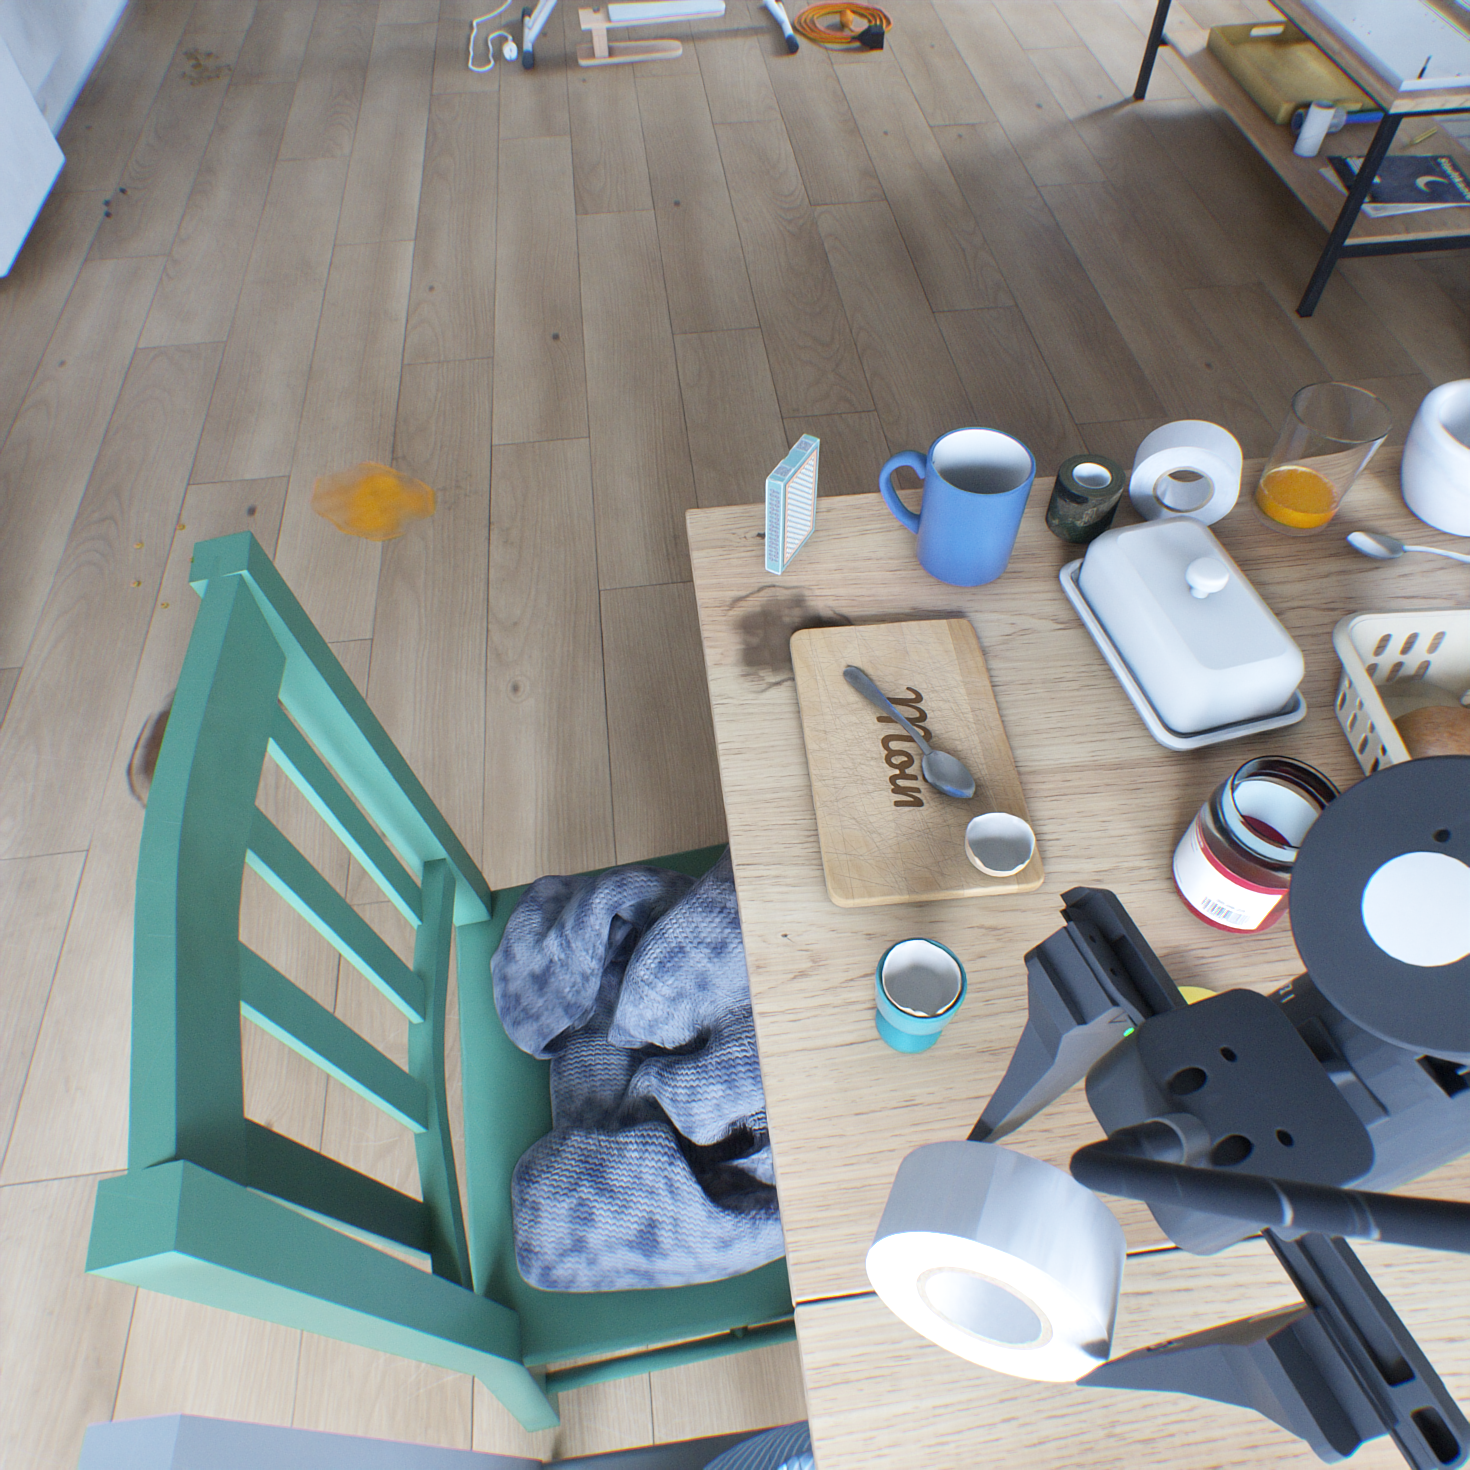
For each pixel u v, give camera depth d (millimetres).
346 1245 551
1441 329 2328
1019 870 667
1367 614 731
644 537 1958
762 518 893
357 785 803
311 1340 1200
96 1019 1423
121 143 2868
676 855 1043
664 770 1654
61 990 1447
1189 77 3063
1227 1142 232
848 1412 520
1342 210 2183
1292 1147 233
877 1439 513
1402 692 772
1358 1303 290
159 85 3073
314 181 2742
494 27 3298
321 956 1475
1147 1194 186
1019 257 2508
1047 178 2726
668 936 804
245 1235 459
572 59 3160
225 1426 401
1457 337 2310
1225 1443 512
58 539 1966
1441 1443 276
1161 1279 553
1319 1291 294
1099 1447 511
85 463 2092
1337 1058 277
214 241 2573
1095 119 2915
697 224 2603
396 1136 1331
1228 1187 177
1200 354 2279
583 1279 795
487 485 2045
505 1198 858
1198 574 738
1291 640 736
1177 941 665
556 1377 997
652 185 2717
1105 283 2441
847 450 2099
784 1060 623
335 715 737
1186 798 727
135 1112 441
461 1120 1343
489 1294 817
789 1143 595
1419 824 225
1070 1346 347
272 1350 1194
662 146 2839
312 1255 513
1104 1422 517
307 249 2549
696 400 2195
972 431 811
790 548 849
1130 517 891
